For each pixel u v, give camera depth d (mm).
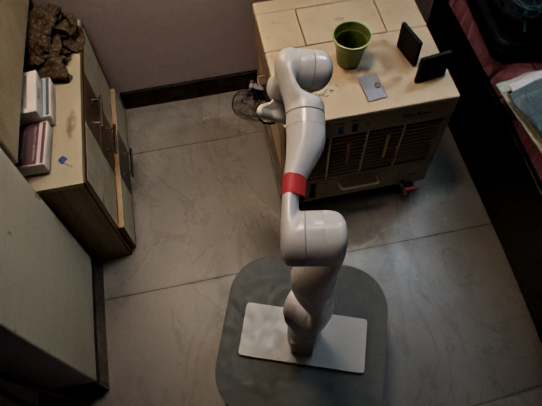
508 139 1740
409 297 1857
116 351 1790
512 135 1713
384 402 1689
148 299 1877
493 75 1795
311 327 1186
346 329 1500
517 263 1825
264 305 1540
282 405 1415
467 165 2076
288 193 863
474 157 2005
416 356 1757
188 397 1712
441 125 1704
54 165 1533
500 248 1938
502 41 1656
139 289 1896
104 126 1890
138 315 1849
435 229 1982
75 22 1732
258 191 2081
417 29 1720
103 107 1933
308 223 836
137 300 1876
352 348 1474
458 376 1721
